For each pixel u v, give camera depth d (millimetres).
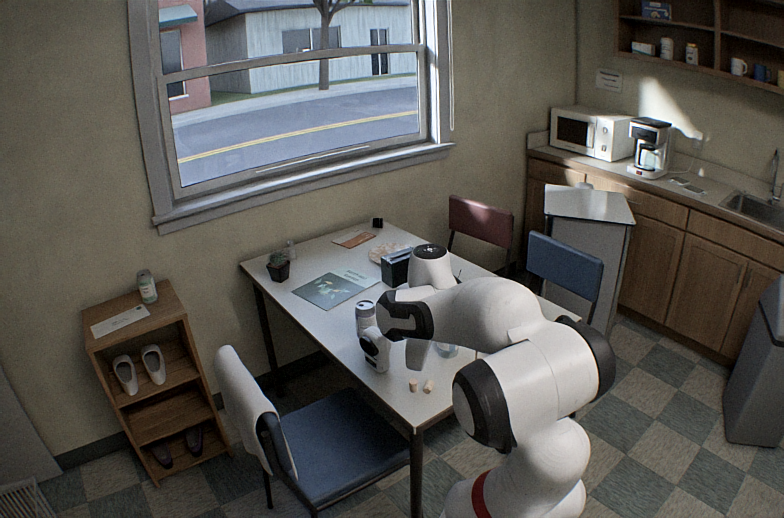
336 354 1431
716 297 2134
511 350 552
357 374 1345
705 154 2441
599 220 1952
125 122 1528
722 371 2195
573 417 2076
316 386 2400
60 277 1549
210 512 1668
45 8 1140
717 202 2071
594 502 1625
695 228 2147
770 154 2039
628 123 2660
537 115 2933
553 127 2918
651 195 2330
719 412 1925
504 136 2805
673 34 2307
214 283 2008
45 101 1290
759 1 1652
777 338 1440
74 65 1313
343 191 2256
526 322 582
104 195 1574
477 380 522
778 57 1754
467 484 736
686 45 2110
